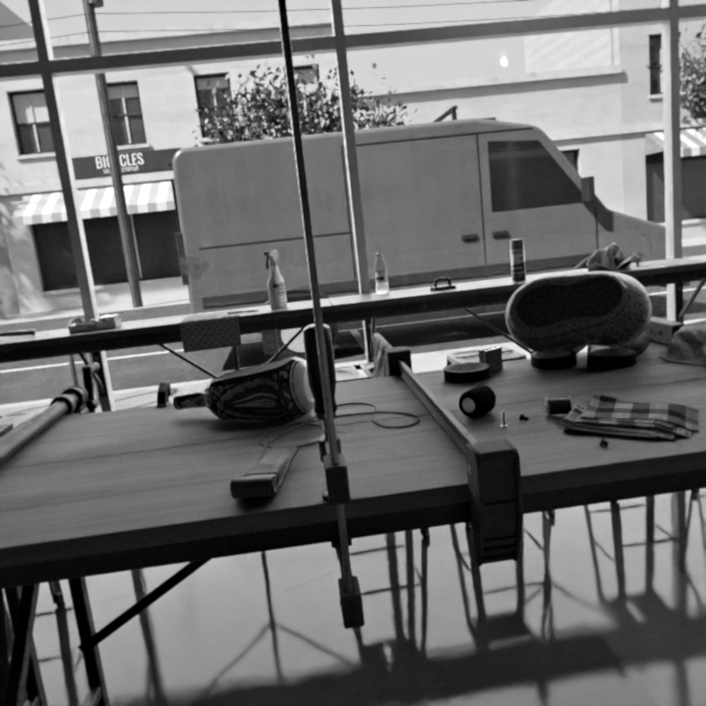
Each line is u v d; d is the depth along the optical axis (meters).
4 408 6.747
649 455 0.903
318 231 7.137
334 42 3.250
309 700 2.064
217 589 2.783
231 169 6.943
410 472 0.935
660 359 1.423
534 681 2.042
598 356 1.400
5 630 1.433
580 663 2.099
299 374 1.239
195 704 2.101
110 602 2.771
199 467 1.051
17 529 0.883
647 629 2.229
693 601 2.354
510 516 0.839
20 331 3.186
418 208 7.196
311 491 0.905
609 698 1.939
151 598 1.534
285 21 0.650
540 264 7.416
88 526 0.868
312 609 2.560
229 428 1.251
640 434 0.967
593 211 7.386
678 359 1.382
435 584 2.643
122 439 1.255
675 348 1.402
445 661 2.178
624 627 2.253
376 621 2.438
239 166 6.945
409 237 7.241
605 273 1.385
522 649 2.196
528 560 2.748
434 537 3.034
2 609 1.435
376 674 2.151
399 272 7.296
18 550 0.833
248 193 7.001
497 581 2.616
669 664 2.052
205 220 7.006
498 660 2.155
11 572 0.845
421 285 7.344
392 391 1.396
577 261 7.451
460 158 7.148
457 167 7.161
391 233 7.215
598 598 2.433
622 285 1.353
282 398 1.229
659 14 3.375
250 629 2.473
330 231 7.149
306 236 0.688
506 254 7.375
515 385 1.339
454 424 1.017
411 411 1.234
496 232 7.292
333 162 7.029
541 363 1.448
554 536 2.924
